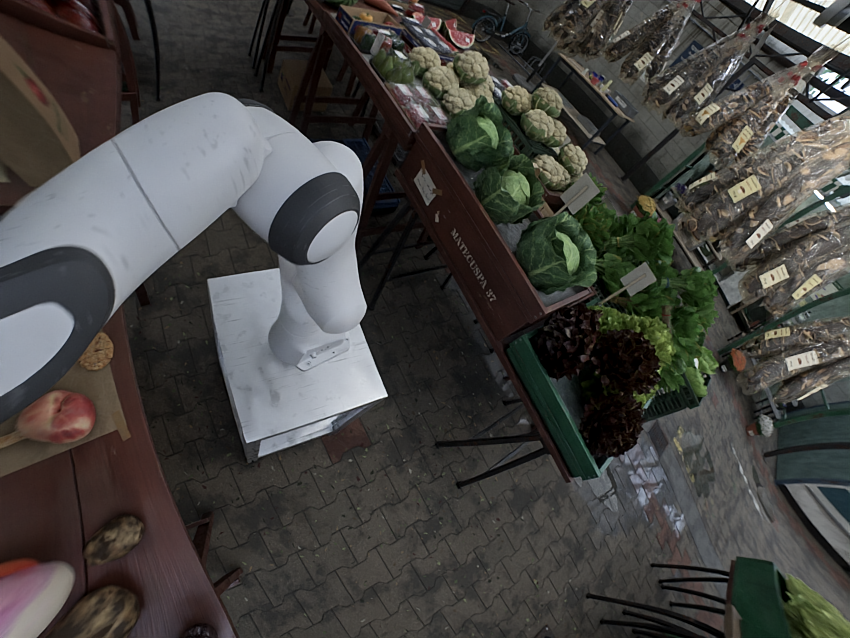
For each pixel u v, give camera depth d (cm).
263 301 92.2
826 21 68.1
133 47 186.6
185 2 240.5
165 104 179.2
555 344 97.5
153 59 190.5
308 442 140.0
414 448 160.5
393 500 144.2
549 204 163.7
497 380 202.3
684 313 139.9
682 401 185.1
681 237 432.2
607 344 98.9
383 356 175.9
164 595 38.5
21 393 13.2
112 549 35.7
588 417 99.6
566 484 189.6
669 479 235.7
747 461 325.0
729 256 507.7
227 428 126.7
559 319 102.4
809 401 458.6
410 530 140.7
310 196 29.8
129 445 46.4
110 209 16.8
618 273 142.8
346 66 261.3
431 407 174.9
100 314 16.3
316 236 31.3
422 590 128.7
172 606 38.3
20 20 67.6
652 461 235.0
